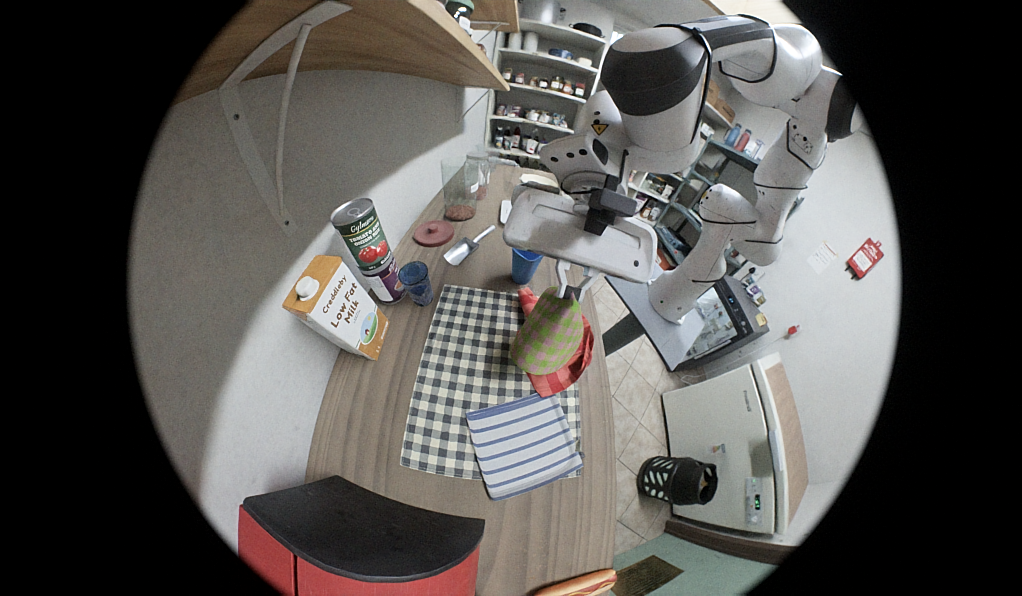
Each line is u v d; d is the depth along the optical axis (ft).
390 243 1.494
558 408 0.914
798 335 1.299
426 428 0.761
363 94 0.614
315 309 0.477
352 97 0.554
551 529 0.477
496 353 1.105
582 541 0.415
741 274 3.160
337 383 0.764
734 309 2.425
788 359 1.427
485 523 0.483
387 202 1.307
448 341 1.099
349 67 0.387
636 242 0.660
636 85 0.278
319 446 0.500
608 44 2.043
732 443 1.344
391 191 1.320
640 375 3.985
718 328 2.957
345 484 0.405
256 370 0.319
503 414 0.863
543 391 0.963
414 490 0.534
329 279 0.549
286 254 0.507
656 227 5.834
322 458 0.465
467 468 0.669
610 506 0.552
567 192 0.737
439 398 0.878
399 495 0.494
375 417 0.724
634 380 3.882
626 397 3.591
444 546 0.265
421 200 1.940
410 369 0.946
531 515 0.533
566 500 0.593
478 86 1.780
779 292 1.955
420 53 0.452
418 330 1.108
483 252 1.648
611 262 0.661
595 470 0.707
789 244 1.657
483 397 0.927
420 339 1.074
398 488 0.518
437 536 0.311
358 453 0.569
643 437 2.953
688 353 3.947
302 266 0.616
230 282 0.234
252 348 0.319
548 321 0.768
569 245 0.666
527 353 0.805
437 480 0.599
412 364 0.967
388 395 0.821
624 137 0.560
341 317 0.628
